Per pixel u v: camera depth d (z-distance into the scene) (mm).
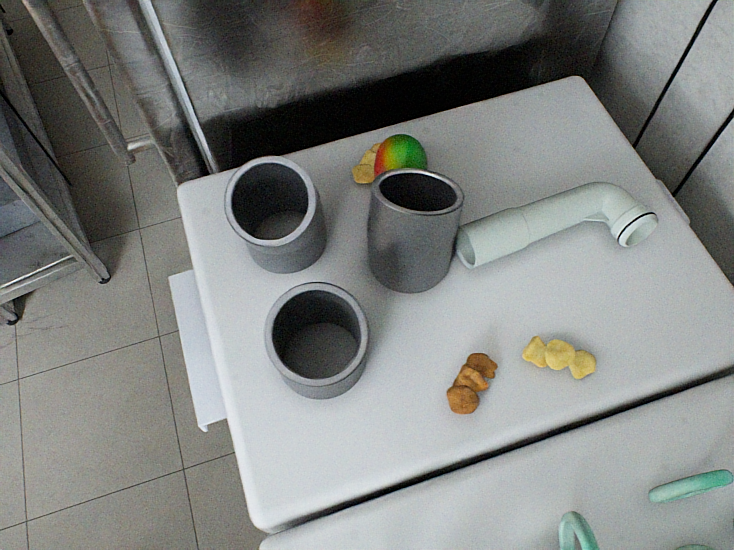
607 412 614
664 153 876
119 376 1603
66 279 1751
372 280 669
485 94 858
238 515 1427
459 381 597
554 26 787
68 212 1688
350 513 558
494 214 649
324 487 567
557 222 654
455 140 759
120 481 1474
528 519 547
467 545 539
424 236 580
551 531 542
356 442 586
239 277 678
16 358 1639
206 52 657
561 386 604
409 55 752
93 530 1424
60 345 1653
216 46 654
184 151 771
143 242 1801
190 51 650
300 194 677
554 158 740
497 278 665
